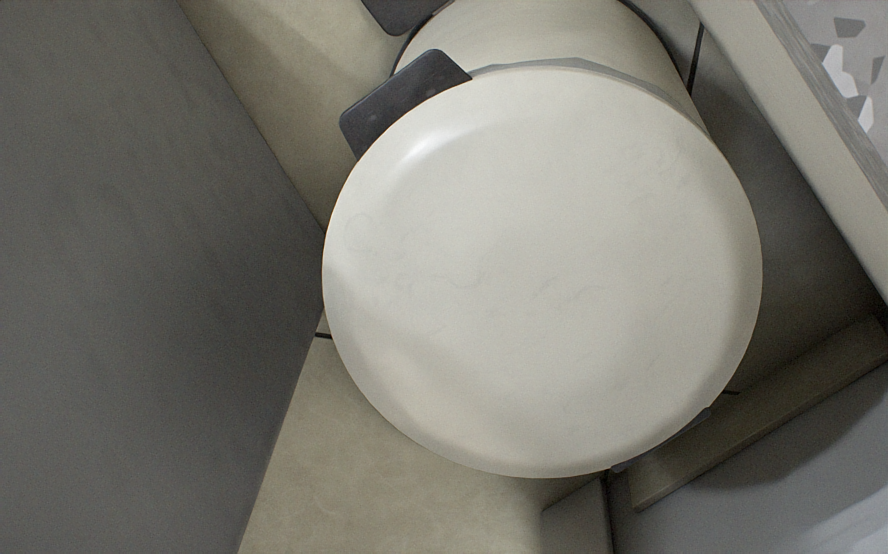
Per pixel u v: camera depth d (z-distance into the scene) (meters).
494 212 0.655
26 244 0.609
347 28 0.997
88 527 0.551
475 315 0.675
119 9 0.855
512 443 0.719
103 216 0.698
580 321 0.677
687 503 1.062
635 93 0.659
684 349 0.696
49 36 0.735
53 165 0.670
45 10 0.746
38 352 0.577
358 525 1.183
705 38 1.008
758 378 1.132
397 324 0.685
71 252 0.647
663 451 1.137
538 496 1.175
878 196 0.153
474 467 0.746
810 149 0.310
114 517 0.573
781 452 1.035
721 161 0.674
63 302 0.617
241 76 1.010
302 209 1.025
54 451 0.553
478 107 0.650
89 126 0.732
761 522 0.976
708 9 0.416
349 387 1.125
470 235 0.659
